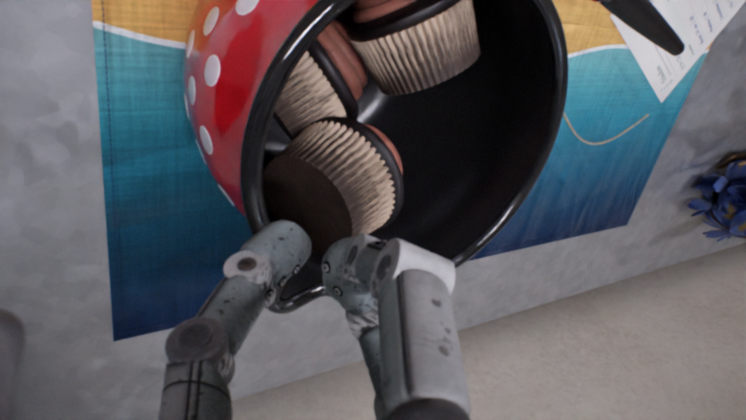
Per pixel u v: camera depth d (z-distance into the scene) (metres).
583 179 0.548
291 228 0.175
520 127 0.287
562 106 0.264
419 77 0.257
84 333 0.346
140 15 0.272
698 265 0.833
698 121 0.609
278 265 0.167
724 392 0.598
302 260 0.176
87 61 0.271
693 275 0.804
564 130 0.493
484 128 0.315
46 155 0.283
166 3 0.275
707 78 0.574
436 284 0.120
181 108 0.305
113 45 0.272
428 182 0.332
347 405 0.492
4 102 0.262
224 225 0.358
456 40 0.254
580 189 0.555
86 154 0.293
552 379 0.567
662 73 0.525
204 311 0.149
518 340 0.610
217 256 0.368
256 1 0.207
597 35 0.452
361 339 0.164
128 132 0.297
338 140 0.254
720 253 0.880
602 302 0.703
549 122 0.269
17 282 0.308
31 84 0.264
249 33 0.204
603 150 0.541
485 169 0.305
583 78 0.470
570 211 0.566
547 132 0.271
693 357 0.640
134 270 0.341
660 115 0.562
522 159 0.285
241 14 0.209
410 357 0.102
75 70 0.270
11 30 0.249
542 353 0.598
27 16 0.250
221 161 0.227
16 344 0.058
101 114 0.286
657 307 0.716
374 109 0.366
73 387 0.362
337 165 0.247
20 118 0.269
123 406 0.392
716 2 0.511
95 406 0.379
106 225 0.317
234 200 0.241
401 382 0.099
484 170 0.305
